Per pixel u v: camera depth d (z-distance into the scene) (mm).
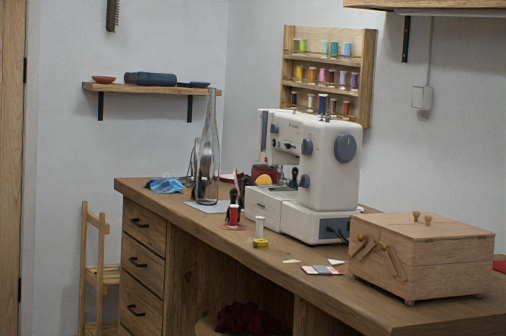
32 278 3648
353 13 3084
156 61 3822
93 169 3738
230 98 3954
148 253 2953
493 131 2470
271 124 2525
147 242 2961
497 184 2457
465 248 1917
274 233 2469
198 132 3968
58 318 3742
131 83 3645
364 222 1996
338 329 2150
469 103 2557
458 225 2013
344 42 3056
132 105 3791
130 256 3111
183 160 3947
